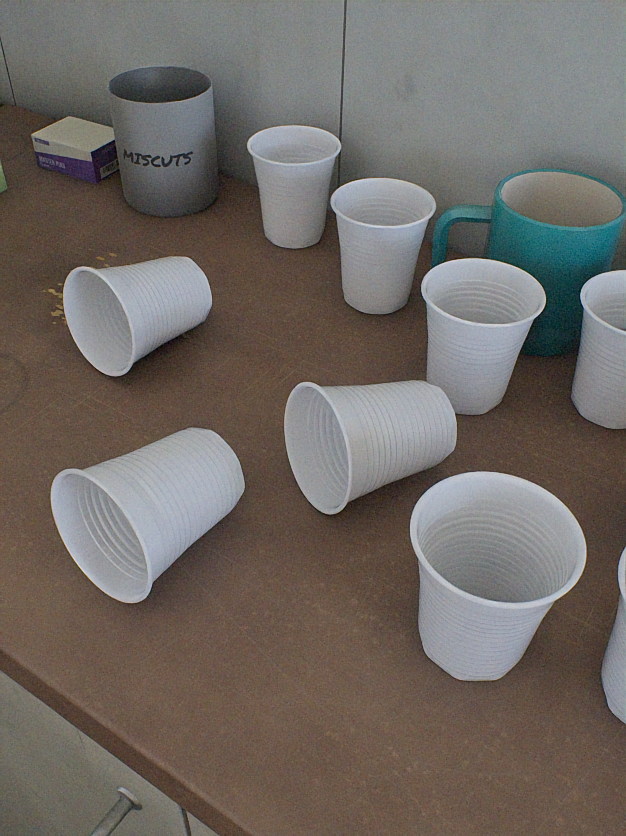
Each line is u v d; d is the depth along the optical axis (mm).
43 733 505
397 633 375
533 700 351
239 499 436
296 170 579
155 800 410
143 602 386
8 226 651
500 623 313
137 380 509
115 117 625
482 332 437
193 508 377
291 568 402
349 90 620
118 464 369
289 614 382
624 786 324
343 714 345
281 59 639
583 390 477
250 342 541
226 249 630
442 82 574
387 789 322
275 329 552
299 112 657
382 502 436
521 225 480
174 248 630
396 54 582
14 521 422
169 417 484
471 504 356
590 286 464
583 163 550
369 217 571
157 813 423
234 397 498
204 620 379
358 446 392
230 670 360
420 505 334
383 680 357
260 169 591
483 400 478
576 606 388
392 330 553
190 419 483
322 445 451
